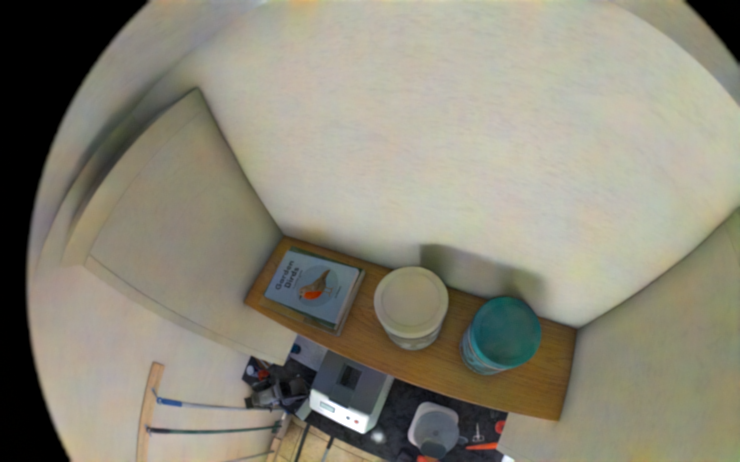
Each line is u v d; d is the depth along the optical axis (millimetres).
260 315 578
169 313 291
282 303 455
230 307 461
